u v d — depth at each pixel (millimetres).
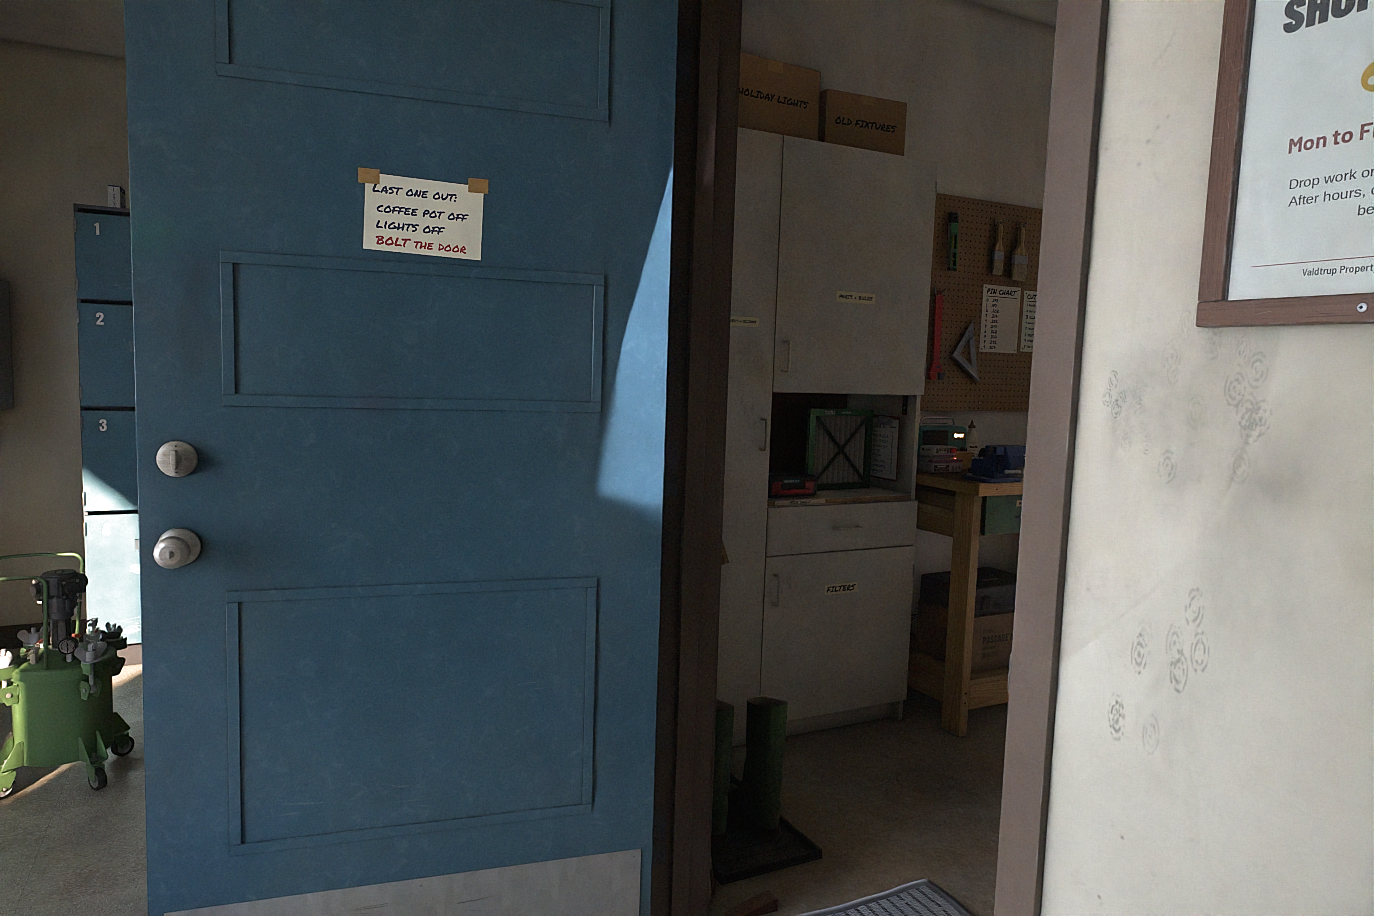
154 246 1456
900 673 3190
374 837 1654
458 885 1713
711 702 1915
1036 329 949
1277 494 745
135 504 3451
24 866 2157
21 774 2619
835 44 3294
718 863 2249
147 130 1436
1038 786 956
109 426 3388
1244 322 750
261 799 1592
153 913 1558
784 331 2824
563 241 1649
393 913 1681
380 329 1570
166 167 1449
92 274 3316
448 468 1629
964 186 3641
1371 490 684
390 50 1530
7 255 3565
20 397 3630
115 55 3633
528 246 1631
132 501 3445
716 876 2188
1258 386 758
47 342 3652
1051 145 929
